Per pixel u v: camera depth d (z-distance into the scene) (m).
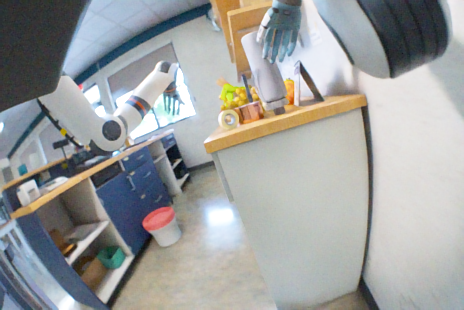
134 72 3.263
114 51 3.097
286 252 0.554
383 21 0.057
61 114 0.286
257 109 0.523
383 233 0.439
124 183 1.558
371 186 0.492
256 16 0.574
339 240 0.536
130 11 2.144
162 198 2.144
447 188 0.179
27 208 0.608
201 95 3.309
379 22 0.058
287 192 0.494
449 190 0.173
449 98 0.144
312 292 0.621
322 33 0.485
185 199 2.491
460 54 0.089
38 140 3.789
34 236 0.694
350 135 0.442
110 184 1.370
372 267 0.516
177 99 0.708
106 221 1.237
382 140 0.386
